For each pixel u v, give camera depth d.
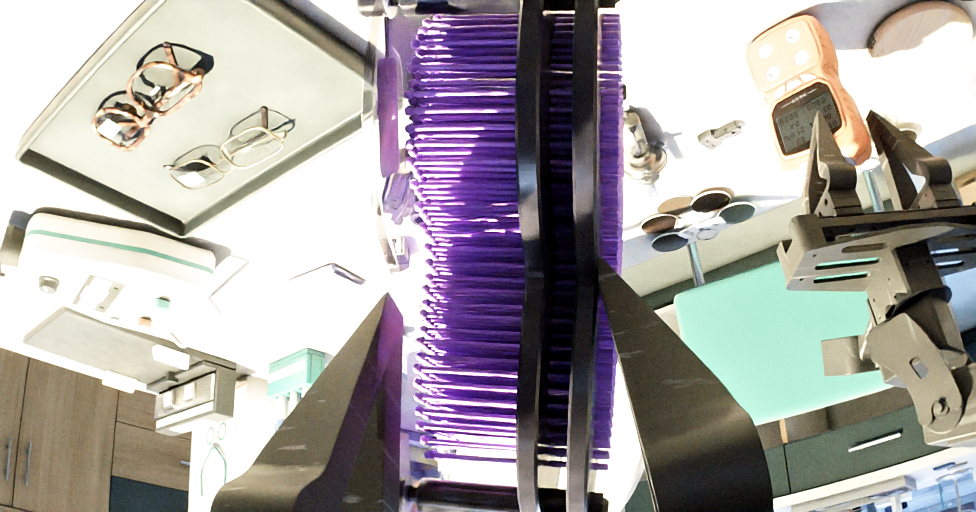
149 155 0.621
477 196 0.192
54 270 0.692
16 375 2.435
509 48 0.183
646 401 0.141
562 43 0.176
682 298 1.261
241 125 0.597
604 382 0.189
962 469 2.025
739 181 0.721
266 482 0.144
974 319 3.297
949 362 0.389
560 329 0.200
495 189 0.187
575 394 0.168
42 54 0.503
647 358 0.150
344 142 0.602
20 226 0.718
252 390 1.129
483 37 0.183
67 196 0.676
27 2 0.454
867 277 0.426
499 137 0.181
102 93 0.543
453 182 0.185
